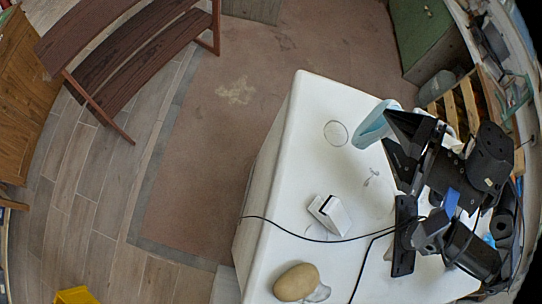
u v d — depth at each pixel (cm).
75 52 57.0
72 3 169.8
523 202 40.0
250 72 150.9
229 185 128.7
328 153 45.9
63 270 103.0
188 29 122.0
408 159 30.3
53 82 122.6
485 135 14.0
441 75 120.6
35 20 164.1
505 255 11.2
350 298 37.2
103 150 128.5
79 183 121.1
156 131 134.5
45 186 117.4
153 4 96.5
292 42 162.2
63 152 125.4
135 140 132.0
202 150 133.3
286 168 44.3
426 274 38.8
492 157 12.4
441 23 101.0
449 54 113.3
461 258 23.7
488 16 65.1
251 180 107.3
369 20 183.3
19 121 97.1
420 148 22.6
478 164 15.0
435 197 42.9
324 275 38.7
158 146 132.0
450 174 20.8
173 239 117.8
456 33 92.6
